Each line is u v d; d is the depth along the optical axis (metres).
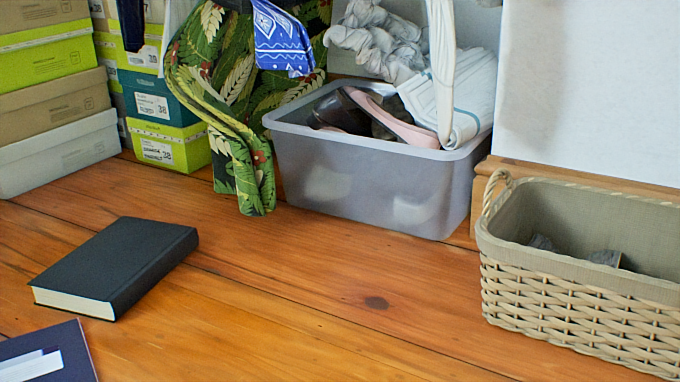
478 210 1.127
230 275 1.070
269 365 0.864
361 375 0.842
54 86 1.397
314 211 1.276
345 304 0.986
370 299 0.997
